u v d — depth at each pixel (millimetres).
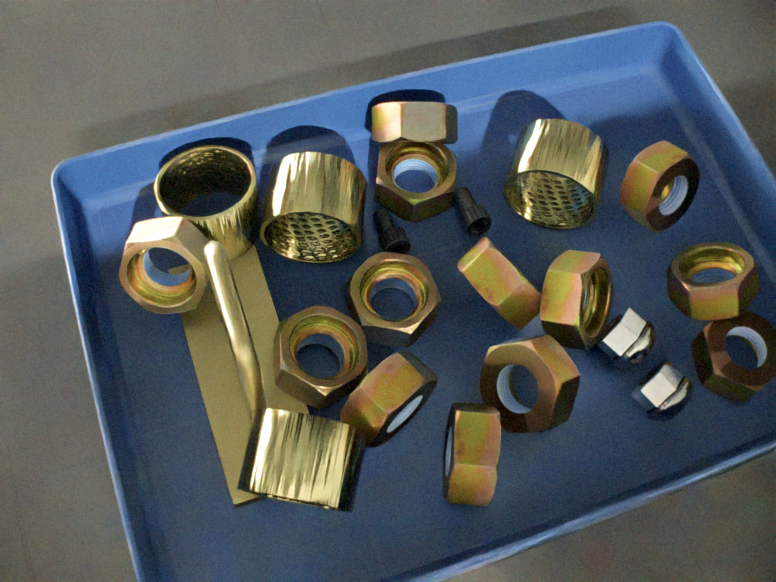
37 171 417
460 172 424
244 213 373
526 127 399
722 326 375
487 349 383
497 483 357
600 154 387
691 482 334
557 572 346
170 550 337
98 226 400
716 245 391
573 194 416
